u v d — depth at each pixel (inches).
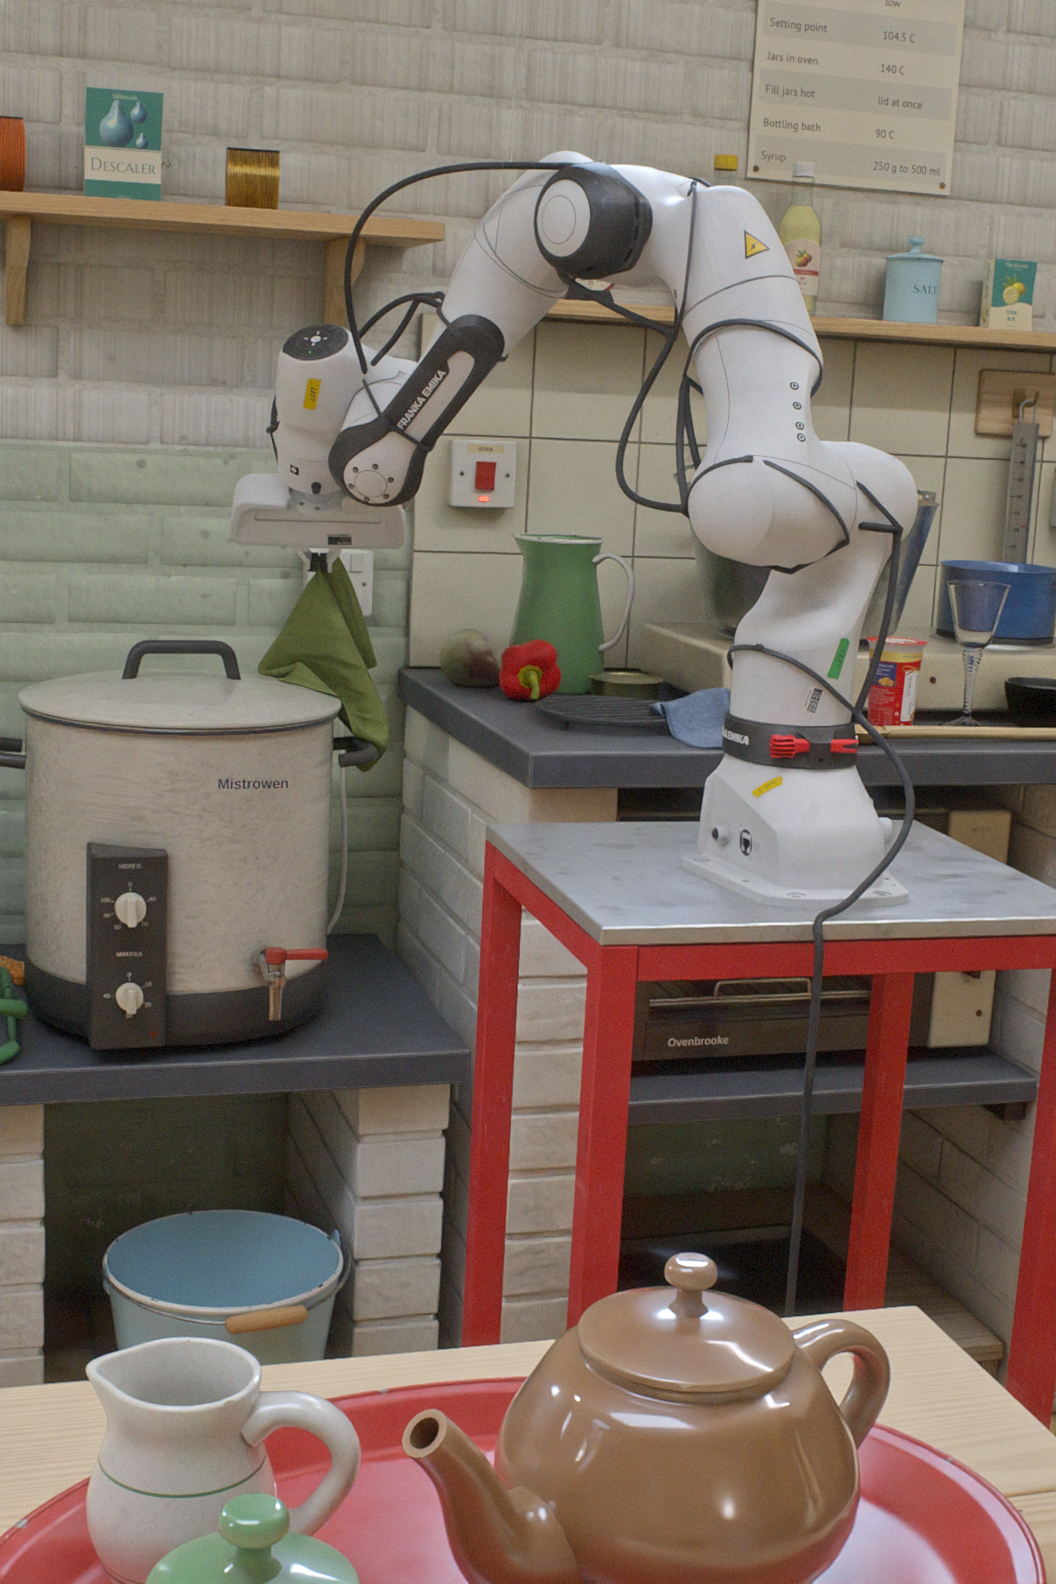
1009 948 68.57
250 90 97.90
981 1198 101.51
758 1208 114.41
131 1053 87.19
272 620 103.42
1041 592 100.67
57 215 90.68
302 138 98.97
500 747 87.51
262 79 97.96
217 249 98.91
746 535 67.70
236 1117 108.32
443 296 82.79
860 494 70.12
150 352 98.99
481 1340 81.93
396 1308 93.45
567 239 72.47
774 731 70.82
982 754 89.48
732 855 71.78
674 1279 29.28
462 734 93.49
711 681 94.97
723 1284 104.19
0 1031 89.12
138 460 99.86
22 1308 88.26
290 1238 95.15
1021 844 97.52
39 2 94.27
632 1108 90.27
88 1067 85.25
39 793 86.97
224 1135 108.40
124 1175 107.14
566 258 72.90
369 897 107.94
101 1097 85.58
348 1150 93.26
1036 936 68.81
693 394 106.97
